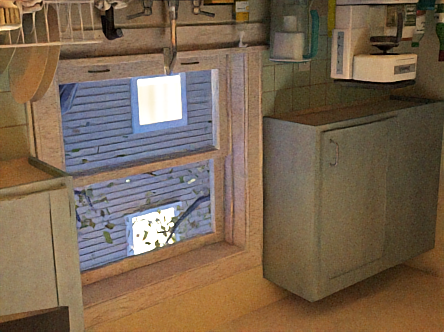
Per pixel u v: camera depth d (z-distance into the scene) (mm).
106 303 2156
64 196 1632
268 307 2699
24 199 1563
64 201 1635
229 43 2284
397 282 2920
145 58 2024
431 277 2969
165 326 2367
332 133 2288
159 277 2325
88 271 2276
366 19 2099
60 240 1650
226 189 2600
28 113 1857
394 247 2737
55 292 1680
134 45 2029
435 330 2494
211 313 2512
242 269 2557
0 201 1526
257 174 2511
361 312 2643
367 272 2606
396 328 2511
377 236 2617
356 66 2066
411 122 2635
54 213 1623
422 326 2525
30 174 1757
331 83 2710
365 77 2042
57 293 1680
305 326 2535
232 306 2583
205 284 2436
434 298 2760
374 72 2009
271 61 2453
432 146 2776
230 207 2579
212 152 2480
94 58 1907
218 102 2456
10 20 191
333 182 2360
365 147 2446
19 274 1602
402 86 2040
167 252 2489
